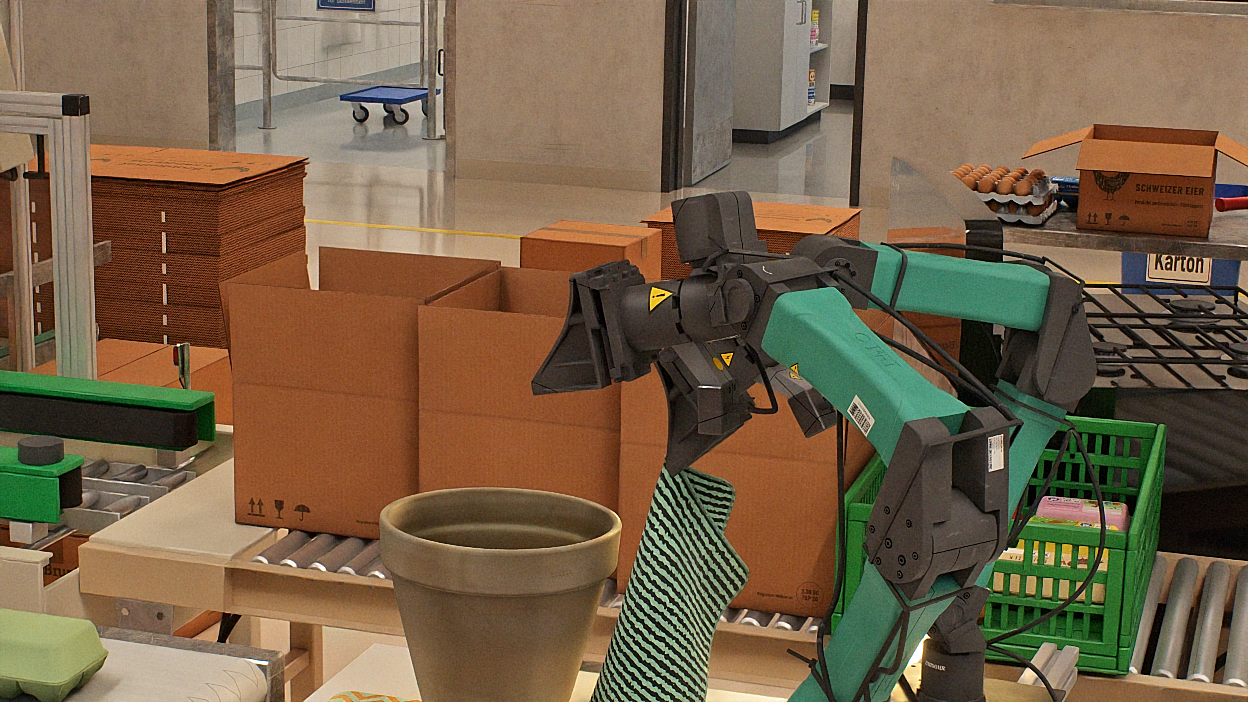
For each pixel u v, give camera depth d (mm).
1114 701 3019
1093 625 3129
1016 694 2317
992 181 5724
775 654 3153
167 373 4818
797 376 2150
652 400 3166
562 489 3305
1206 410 3629
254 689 2387
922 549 1665
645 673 2210
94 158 7233
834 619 3061
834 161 12405
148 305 6925
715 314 1844
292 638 3986
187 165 7113
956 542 1685
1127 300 4140
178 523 3535
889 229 4291
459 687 2259
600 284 1898
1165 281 7530
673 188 11267
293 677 4003
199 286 6861
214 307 6867
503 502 2423
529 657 2243
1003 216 5709
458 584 2200
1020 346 2212
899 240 4175
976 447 1697
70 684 2268
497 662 2238
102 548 3424
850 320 1779
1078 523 3353
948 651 2224
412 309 3361
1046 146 5770
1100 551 2206
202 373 4876
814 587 3157
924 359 1812
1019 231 5663
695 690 2237
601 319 1922
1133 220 5629
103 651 2324
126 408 3888
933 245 2204
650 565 2213
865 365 1731
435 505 2397
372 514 3461
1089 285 4282
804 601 3166
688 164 11376
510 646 2232
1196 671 2999
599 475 3282
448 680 2262
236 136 12853
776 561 3165
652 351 1962
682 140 11291
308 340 3425
